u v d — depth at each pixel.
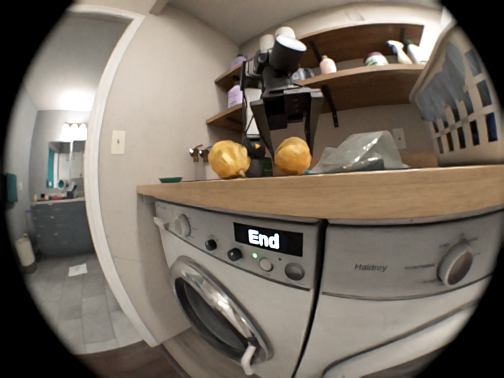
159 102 0.634
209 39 0.868
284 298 0.218
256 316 0.261
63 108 0.855
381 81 0.389
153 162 0.629
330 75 0.450
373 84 0.427
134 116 0.530
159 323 0.477
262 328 0.252
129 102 0.497
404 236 0.112
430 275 0.075
